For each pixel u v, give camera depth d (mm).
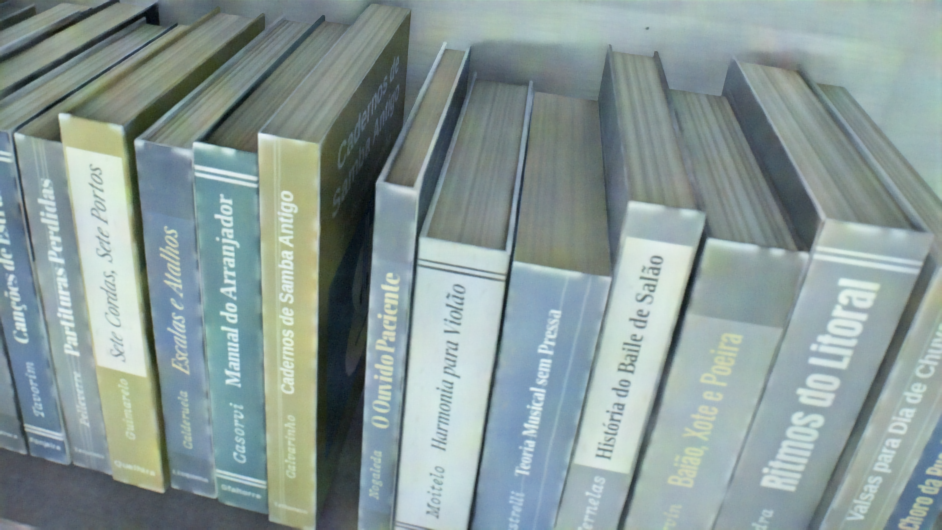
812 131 304
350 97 294
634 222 249
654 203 247
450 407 290
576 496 300
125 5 431
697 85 441
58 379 331
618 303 262
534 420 279
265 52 376
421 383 288
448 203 291
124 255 292
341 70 319
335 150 280
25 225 299
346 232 319
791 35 420
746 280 245
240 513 338
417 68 470
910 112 423
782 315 247
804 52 422
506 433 284
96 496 338
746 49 428
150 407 322
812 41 419
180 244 289
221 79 340
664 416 272
